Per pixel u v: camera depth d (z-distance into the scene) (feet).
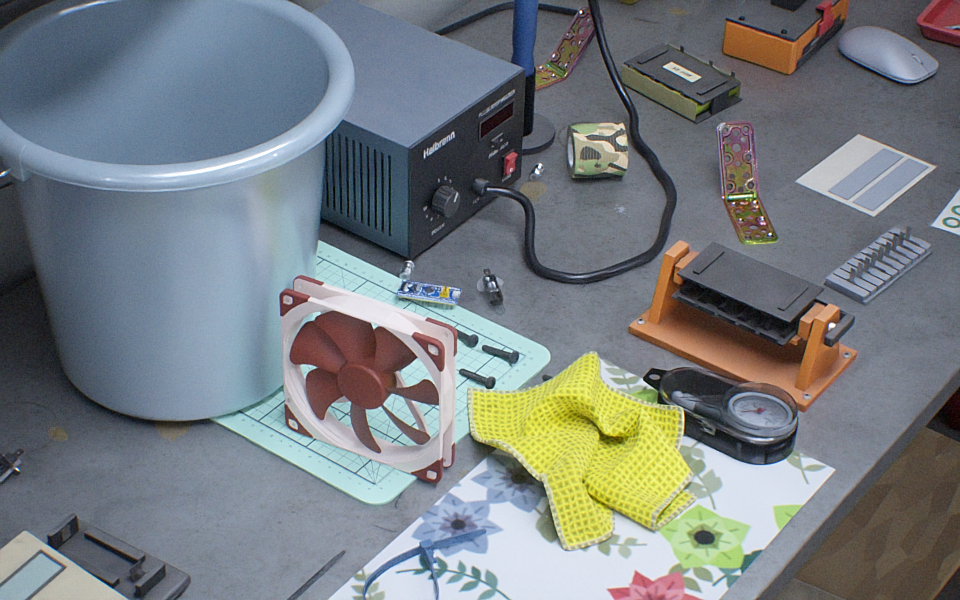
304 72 5.077
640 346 5.414
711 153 6.203
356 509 4.872
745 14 6.629
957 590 8.791
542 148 6.185
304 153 4.738
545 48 6.709
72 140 5.225
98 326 4.883
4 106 4.895
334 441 5.037
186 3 5.164
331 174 5.705
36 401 5.177
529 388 5.210
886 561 8.093
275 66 5.166
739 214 5.925
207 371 4.963
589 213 5.924
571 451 4.840
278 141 4.561
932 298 5.619
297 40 5.059
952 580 8.840
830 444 5.106
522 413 5.135
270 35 5.129
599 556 4.754
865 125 6.353
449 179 5.681
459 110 5.607
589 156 5.967
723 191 5.991
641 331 5.427
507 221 5.882
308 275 5.063
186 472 4.968
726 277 5.297
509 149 5.906
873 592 7.951
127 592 4.571
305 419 5.036
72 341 5.000
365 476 4.955
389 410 4.882
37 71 5.043
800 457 5.057
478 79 5.746
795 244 5.817
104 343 4.917
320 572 4.691
